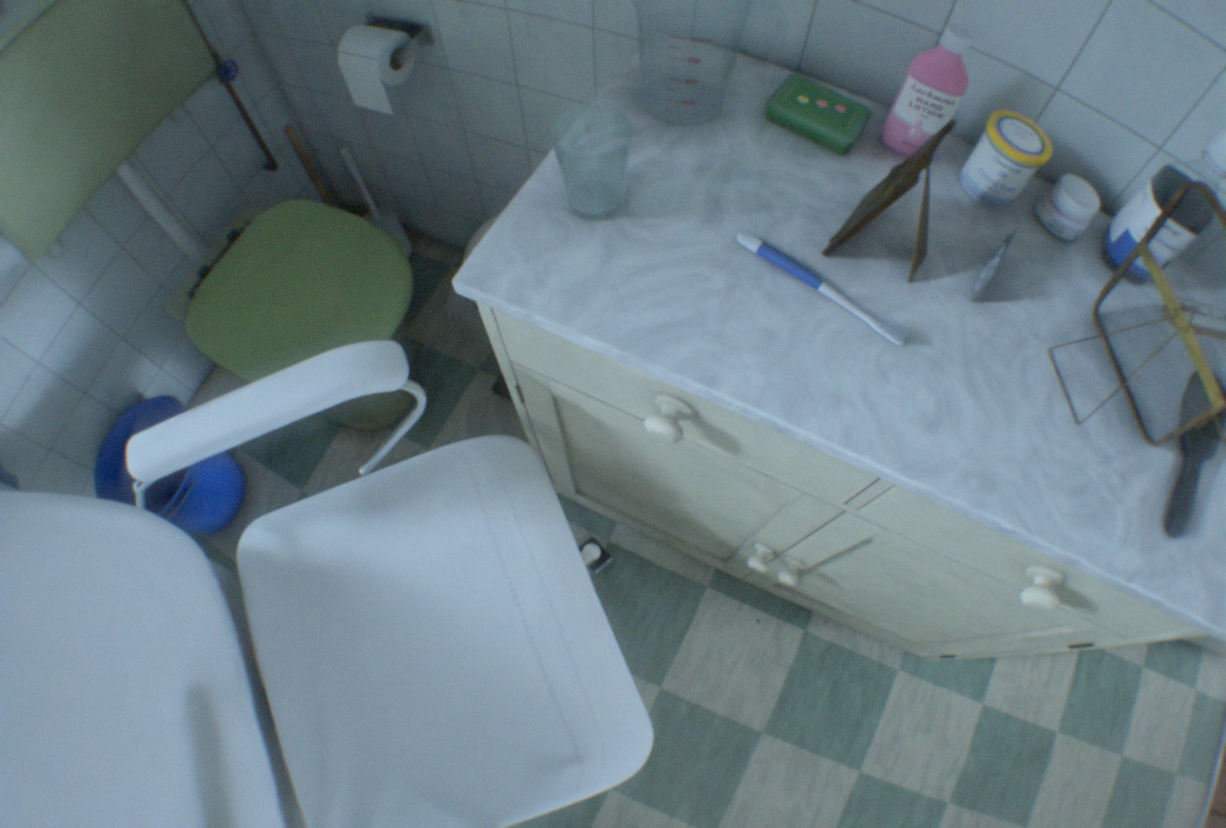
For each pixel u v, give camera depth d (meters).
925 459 0.482
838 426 0.494
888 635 1.046
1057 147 0.597
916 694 1.113
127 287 1.070
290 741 0.627
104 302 1.026
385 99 0.933
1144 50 0.437
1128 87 0.481
